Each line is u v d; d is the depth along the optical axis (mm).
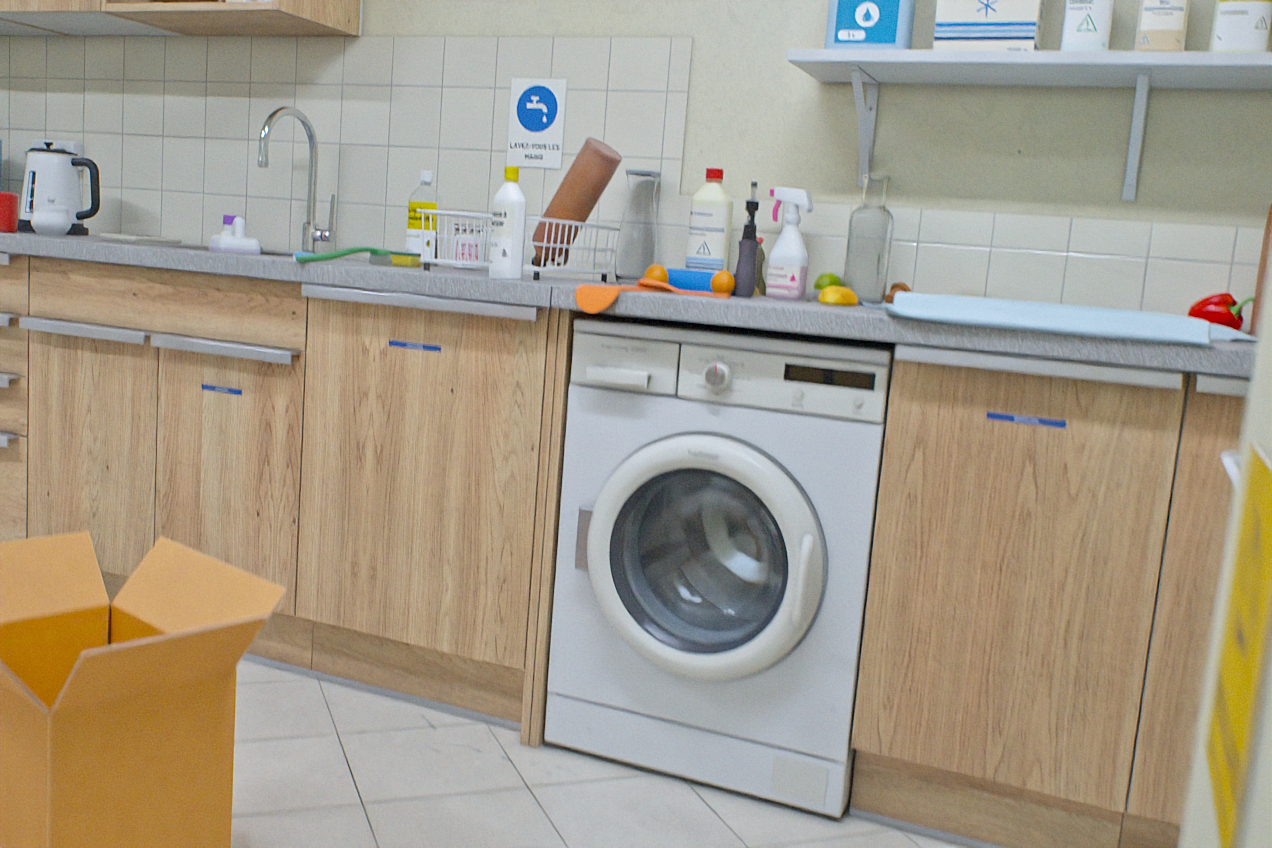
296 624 2619
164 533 2662
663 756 2231
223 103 3195
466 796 2105
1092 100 2350
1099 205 2364
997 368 1881
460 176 2927
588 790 2166
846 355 2015
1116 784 1902
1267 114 2233
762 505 2073
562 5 2782
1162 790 1876
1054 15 2363
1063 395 1877
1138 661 1871
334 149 3067
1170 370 1826
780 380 2063
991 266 2450
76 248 2630
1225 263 2279
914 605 2004
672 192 2711
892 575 2014
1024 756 1956
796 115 2588
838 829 2091
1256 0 2078
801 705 2110
